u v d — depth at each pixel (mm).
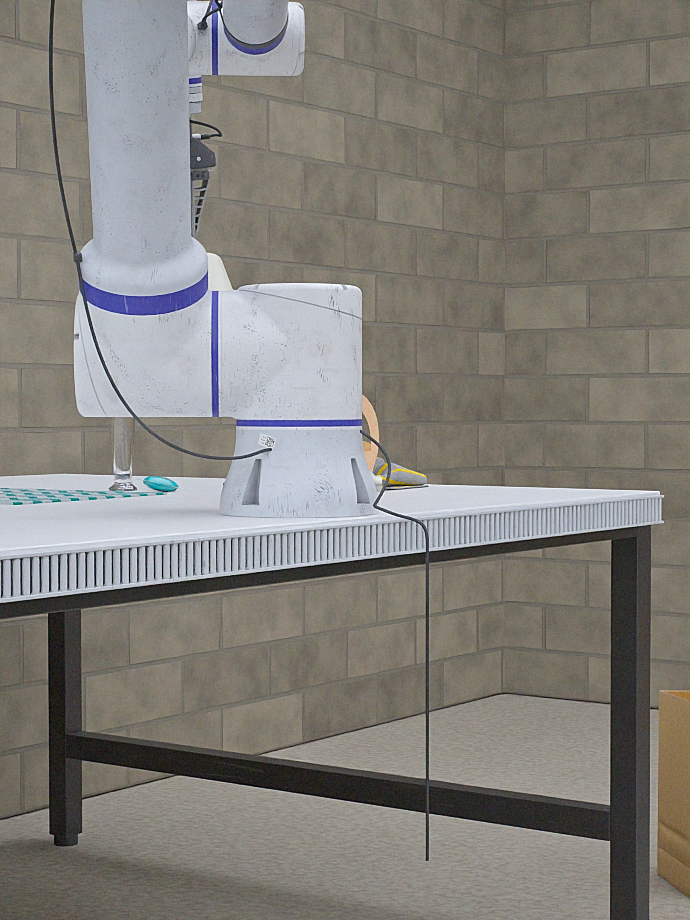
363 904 3179
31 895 3239
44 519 2188
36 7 3868
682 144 5114
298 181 4622
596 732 4844
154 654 4208
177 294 2174
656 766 4388
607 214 5255
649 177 5175
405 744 4676
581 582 5334
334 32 4736
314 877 3361
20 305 3845
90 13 2016
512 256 5441
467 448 5301
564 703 5315
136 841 3639
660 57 5146
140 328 2182
